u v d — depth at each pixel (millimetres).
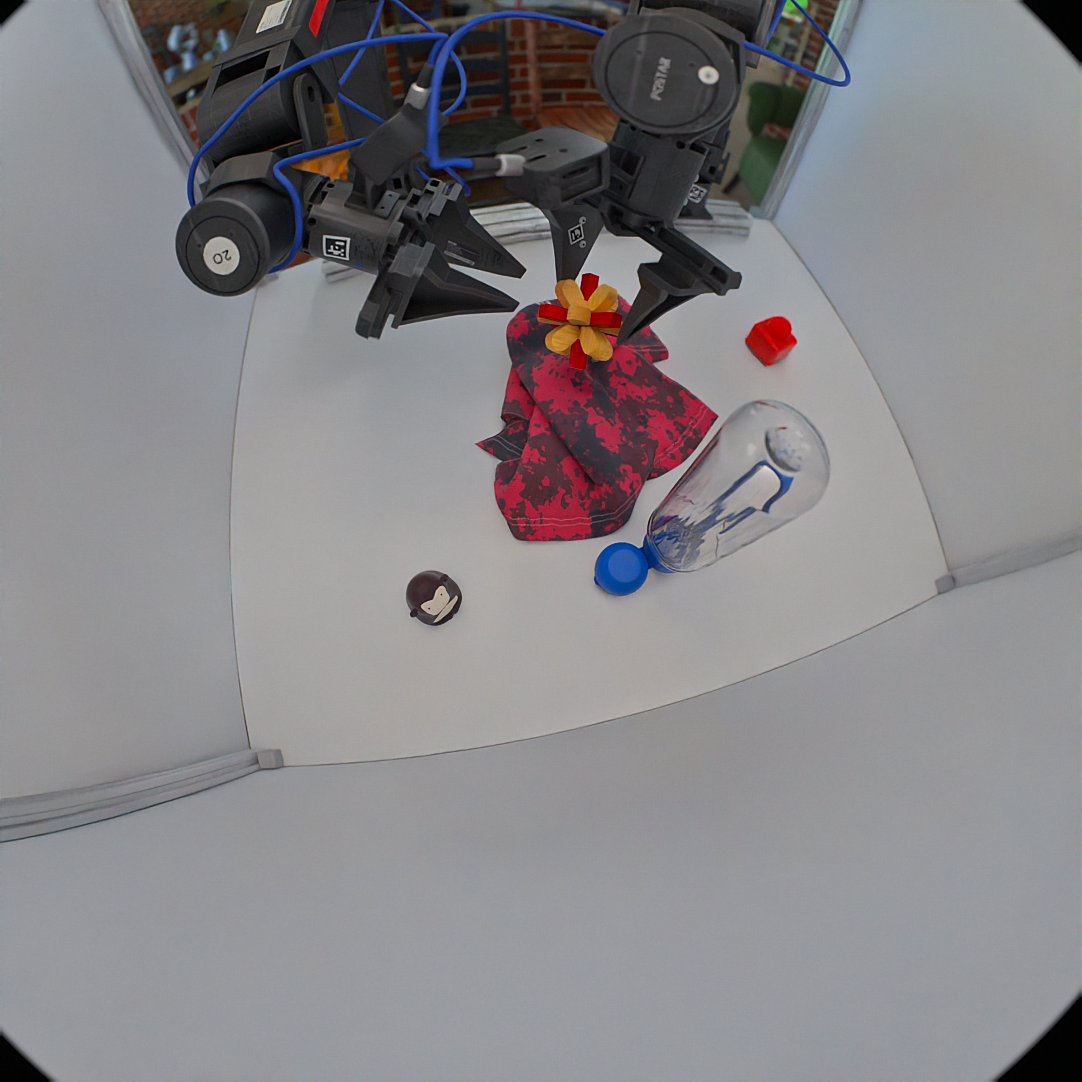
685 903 83
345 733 369
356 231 221
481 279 513
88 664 194
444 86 1182
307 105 155
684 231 542
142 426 291
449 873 128
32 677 141
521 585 406
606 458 405
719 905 77
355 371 476
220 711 335
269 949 72
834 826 90
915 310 362
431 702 378
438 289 265
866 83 231
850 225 408
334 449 448
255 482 440
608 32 101
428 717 374
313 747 364
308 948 76
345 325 497
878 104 240
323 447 449
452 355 478
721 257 530
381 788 262
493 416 455
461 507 428
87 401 220
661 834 130
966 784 69
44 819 102
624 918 84
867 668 245
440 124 170
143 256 269
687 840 119
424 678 384
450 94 1177
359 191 210
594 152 161
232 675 372
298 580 409
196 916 79
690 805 147
